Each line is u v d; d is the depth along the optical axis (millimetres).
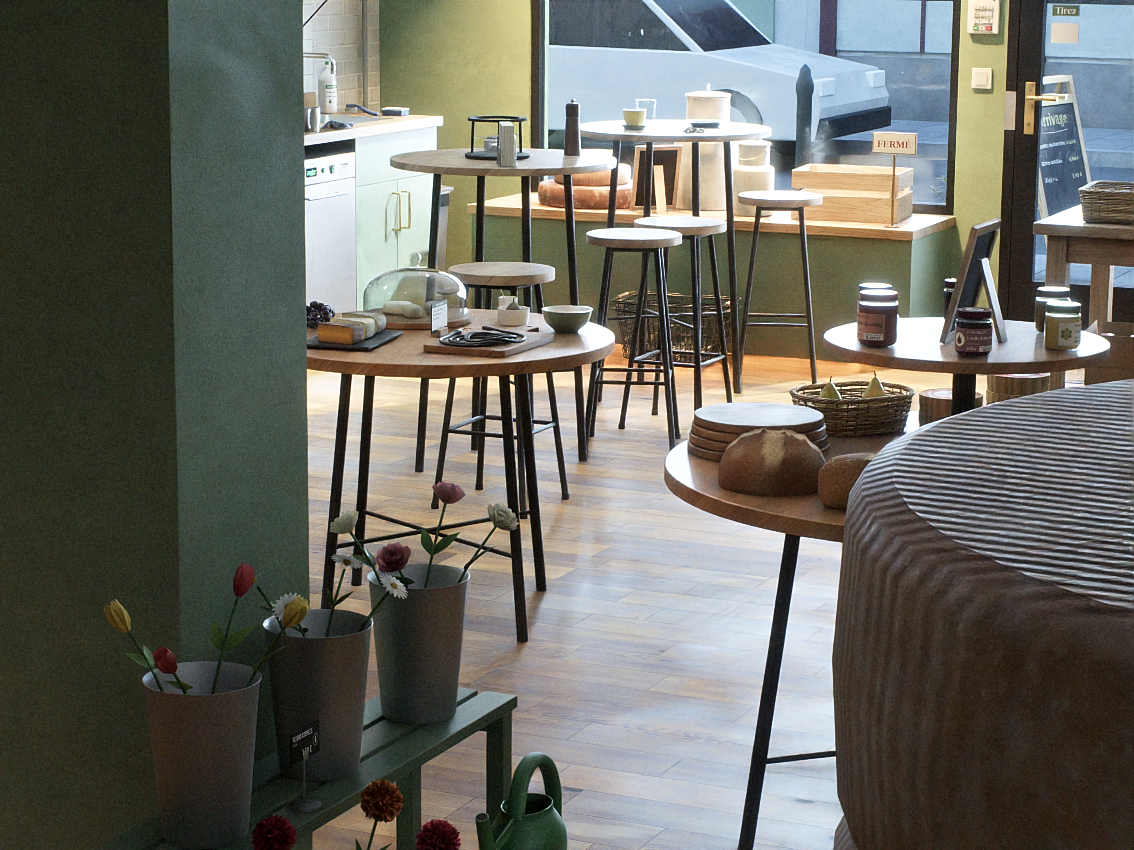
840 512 4464
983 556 454
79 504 3605
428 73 11724
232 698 3361
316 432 9022
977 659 440
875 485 516
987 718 438
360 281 10598
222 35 3535
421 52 11720
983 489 506
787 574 4748
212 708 3351
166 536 3553
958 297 4713
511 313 6701
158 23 3417
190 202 3500
